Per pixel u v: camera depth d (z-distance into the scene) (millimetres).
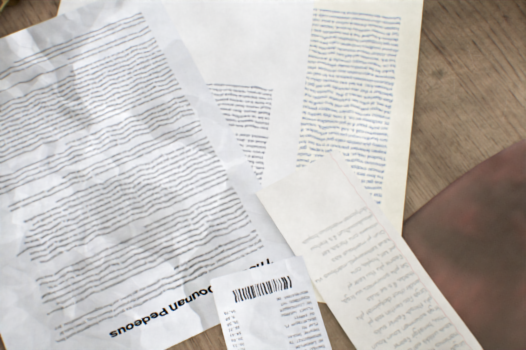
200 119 695
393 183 667
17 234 654
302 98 704
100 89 710
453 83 710
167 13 743
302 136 689
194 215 658
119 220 657
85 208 662
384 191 665
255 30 734
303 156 681
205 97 705
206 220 656
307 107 701
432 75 714
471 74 714
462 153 681
